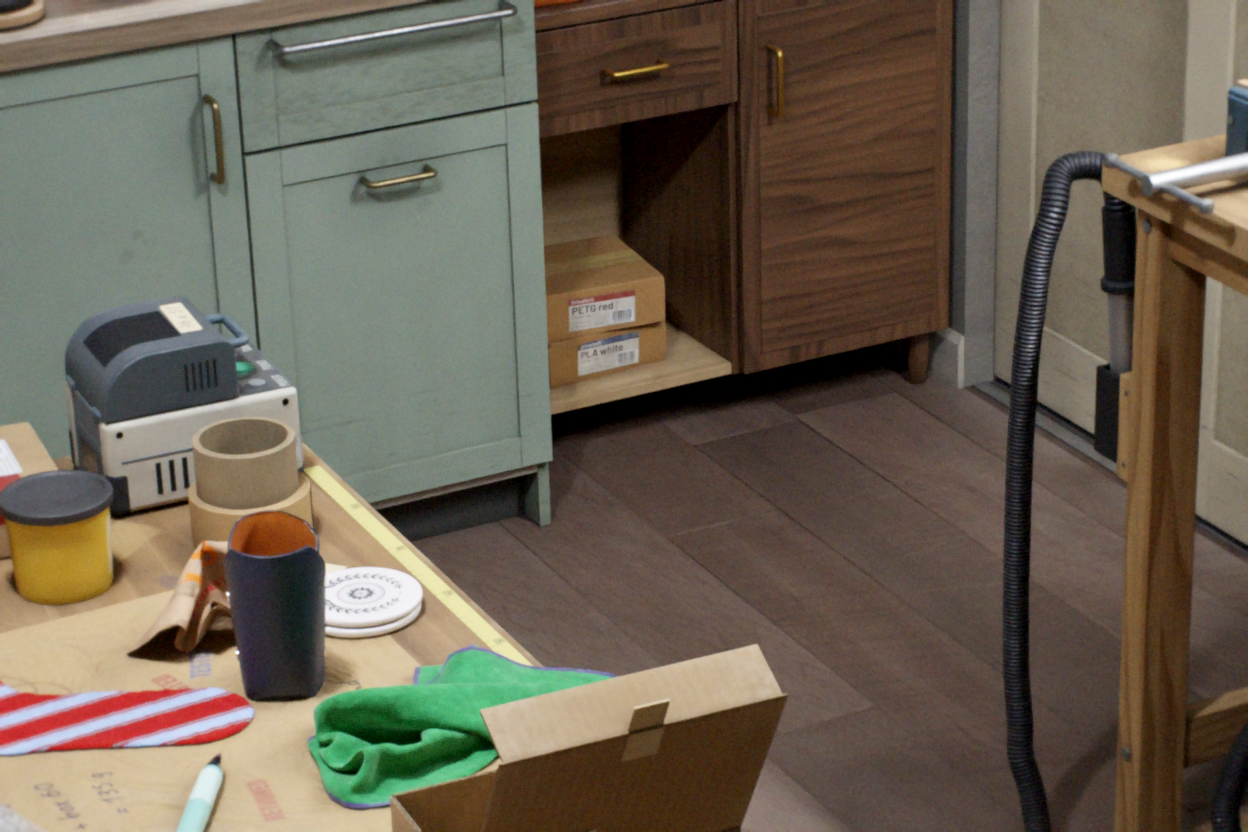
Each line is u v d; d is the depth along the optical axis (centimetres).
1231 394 461.2
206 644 261.3
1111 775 408.1
